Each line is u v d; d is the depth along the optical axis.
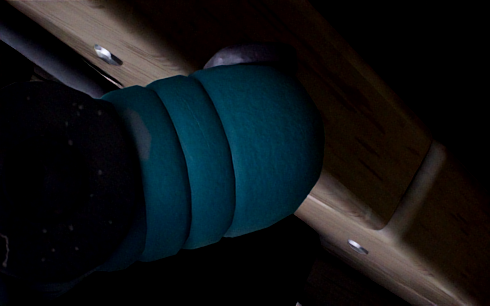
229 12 0.181
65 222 0.103
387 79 0.257
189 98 0.111
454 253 0.256
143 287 0.123
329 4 0.234
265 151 0.112
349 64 0.206
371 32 0.247
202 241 0.114
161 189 0.108
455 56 0.272
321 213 0.272
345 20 0.239
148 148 0.108
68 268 0.102
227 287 0.335
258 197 0.113
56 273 0.102
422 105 0.270
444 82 0.273
